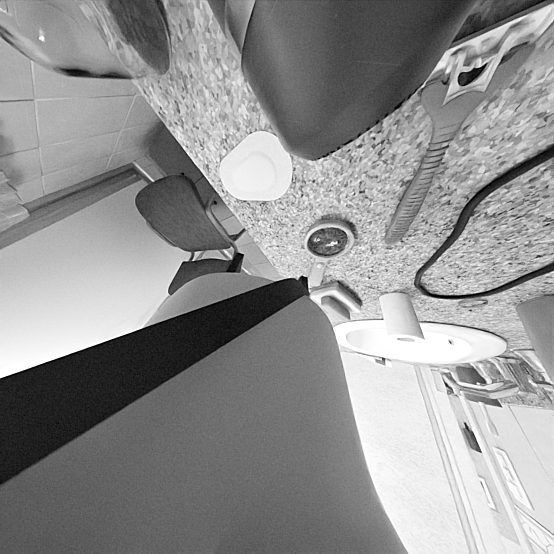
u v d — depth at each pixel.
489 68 0.066
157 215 0.750
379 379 1.361
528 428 0.413
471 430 2.601
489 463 0.553
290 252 0.219
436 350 0.489
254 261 1.706
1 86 0.275
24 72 0.279
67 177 0.628
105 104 0.450
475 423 0.610
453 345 0.414
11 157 0.400
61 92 0.347
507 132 0.084
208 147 0.128
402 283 0.216
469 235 0.137
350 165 0.114
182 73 0.095
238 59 0.053
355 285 0.250
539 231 0.121
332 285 0.256
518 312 0.195
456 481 0.921
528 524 0.447
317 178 0.127
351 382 1.455
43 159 0.473
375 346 0.641
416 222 0.138
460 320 0.262
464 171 0.102
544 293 0.171
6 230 0.567
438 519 0.867
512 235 0.128
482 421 0.581
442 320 0.278
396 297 0.232
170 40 0.086
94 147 0.580
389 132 0.095
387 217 0.141
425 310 0.263
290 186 0.139
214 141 0.123
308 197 0.143
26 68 0.277
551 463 0.369
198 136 0.123
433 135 0.085
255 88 0.057
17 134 0.362
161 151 0.910
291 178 0.132
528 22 0.058
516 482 0.462
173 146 0.868
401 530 0.904
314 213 0.156
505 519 2.139
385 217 0.142
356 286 0.252
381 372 1.382
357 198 0.133
